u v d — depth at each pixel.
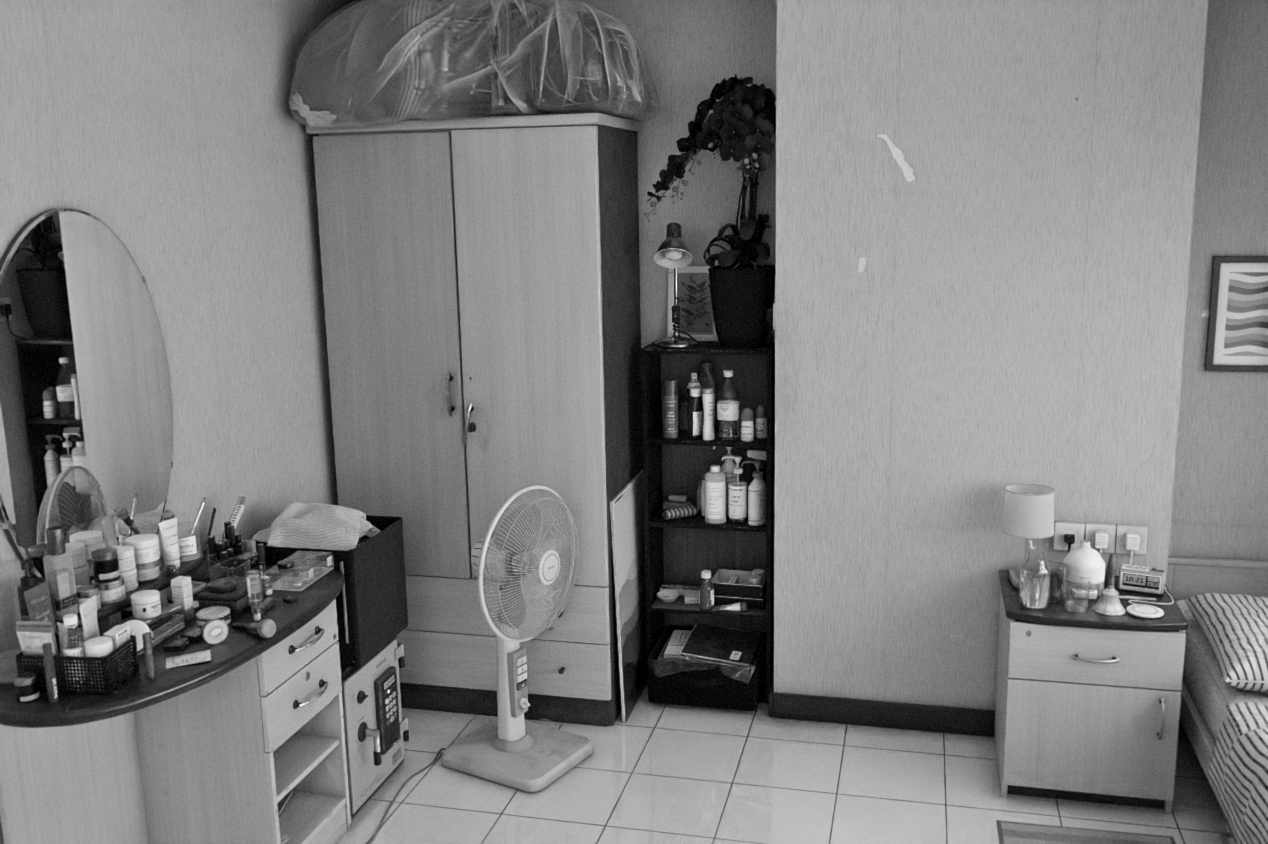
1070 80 3.256
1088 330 3.371
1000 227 3.373
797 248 3.521
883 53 3.358
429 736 3.730
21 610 2.472
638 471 4.025
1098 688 3.157
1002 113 3.314
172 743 2.840
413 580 3.824
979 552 3.567
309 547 3.211
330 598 2.929
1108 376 3.382
